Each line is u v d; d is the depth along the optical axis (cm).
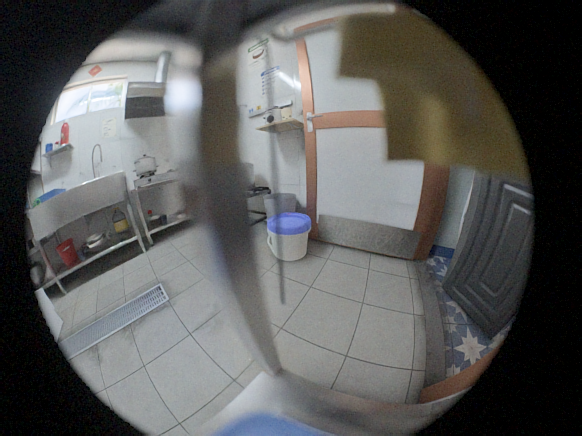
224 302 11.0
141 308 51.0
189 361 33.1
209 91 5.2
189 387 22.5
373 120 66.0
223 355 38.9
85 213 51.3
